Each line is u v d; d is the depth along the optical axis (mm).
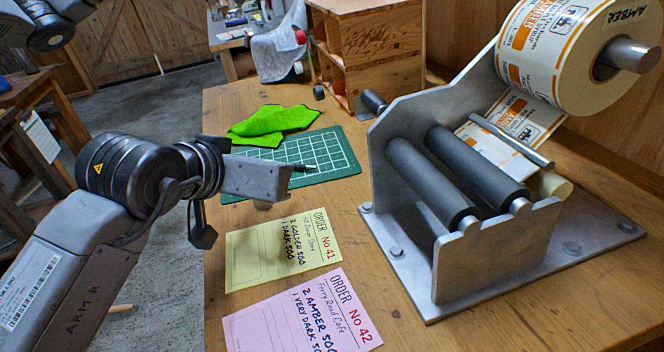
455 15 791
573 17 299
